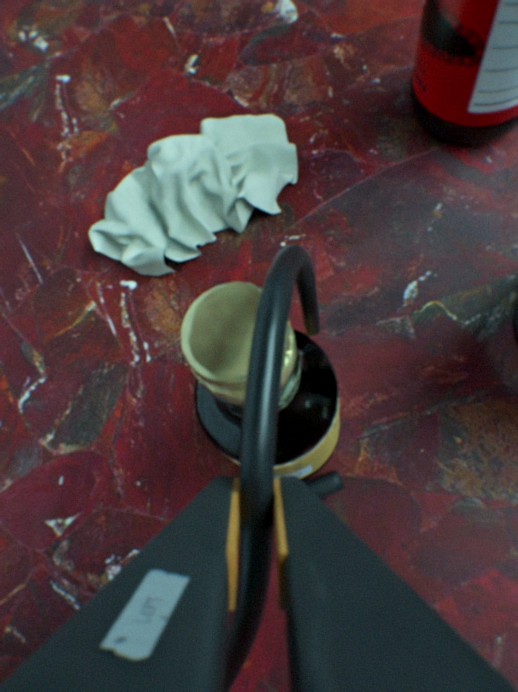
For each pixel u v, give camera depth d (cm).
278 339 10.9
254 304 14.6
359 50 35.1
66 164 35.6
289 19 36.7
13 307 32.8
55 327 31.9
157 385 29.9
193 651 6.4
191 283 31.5
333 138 33.2
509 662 23.5
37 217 34.6
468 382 27.5
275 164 32.5
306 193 32.3
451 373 27.8
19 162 36.3
